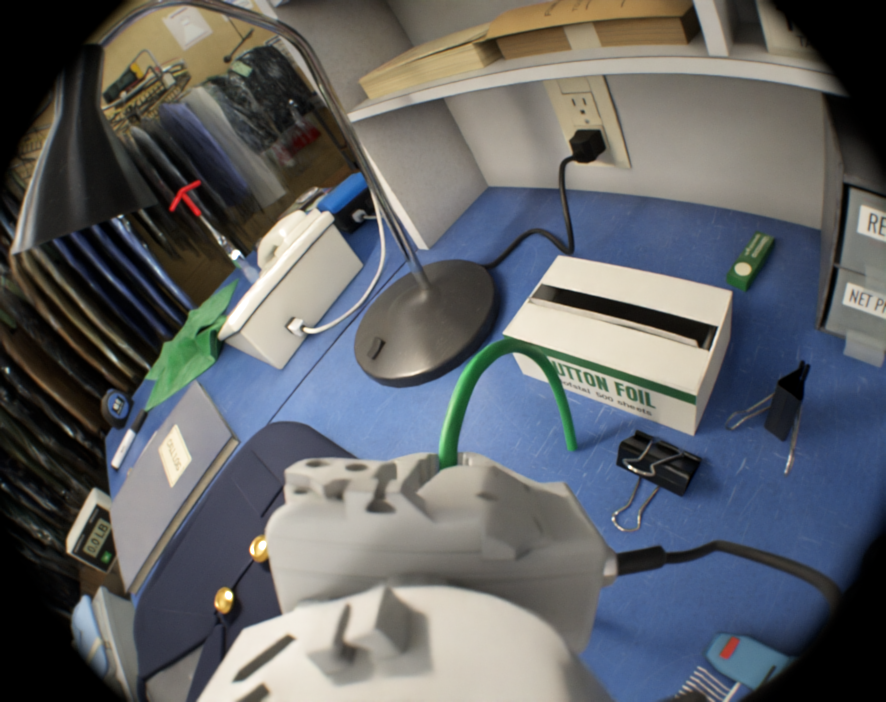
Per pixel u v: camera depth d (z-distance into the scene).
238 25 2.458
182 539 0.337
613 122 0.361
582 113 0.376
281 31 0.241
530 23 0.231
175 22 2.060
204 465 0.438
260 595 0.262
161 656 0.243
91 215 0.176
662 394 0.237
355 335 0.458
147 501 0.454
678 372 0.228
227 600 0.254
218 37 2.393
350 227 0.662
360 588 0.070
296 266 0.498
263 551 0.272
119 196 0.195
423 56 0.307
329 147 3.496
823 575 0.050
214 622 0.252
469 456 0.152
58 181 0.159
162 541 0.401
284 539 0.070
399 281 0.481
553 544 0.071
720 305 0.239
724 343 0.255
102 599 0.898
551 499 0.091
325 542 0.070
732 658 0.133
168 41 2.106
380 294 0.486
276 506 0.313
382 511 0.070
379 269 0.539
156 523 0.415
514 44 0.261
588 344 0.272
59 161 0.157
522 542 0.068
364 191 0.653
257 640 0.060
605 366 0.256
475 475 0.087
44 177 0.154
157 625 0.269
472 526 0.069
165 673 0.234
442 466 0.159
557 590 0.070
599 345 0.267
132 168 0.213
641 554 0.092
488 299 0.398
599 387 0.282
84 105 0.164
